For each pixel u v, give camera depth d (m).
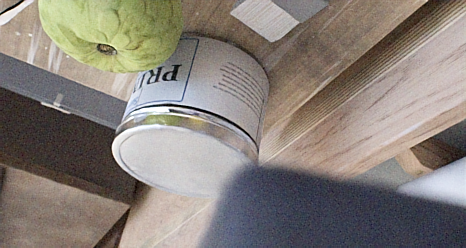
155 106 0.378
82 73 0.497
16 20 0.443
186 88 0.382
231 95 0.391
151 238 1.017
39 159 1.150
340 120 0.469
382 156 0.405
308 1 0.353
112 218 1.289
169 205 1.001
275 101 0.483
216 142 0.368
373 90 0.434
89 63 0.357
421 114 0.361
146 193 1.289
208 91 0.383
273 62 0.434
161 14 0.320
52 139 1.185
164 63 0.403
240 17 0.381
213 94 0.383
